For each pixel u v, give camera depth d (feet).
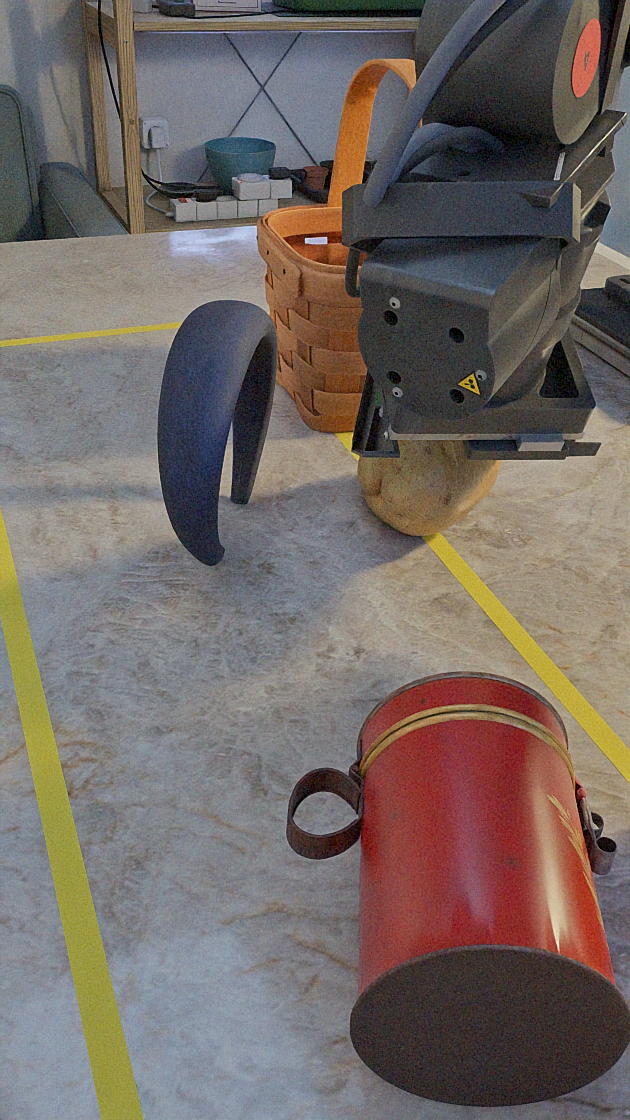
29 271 3.230
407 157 1.226
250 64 8.579
